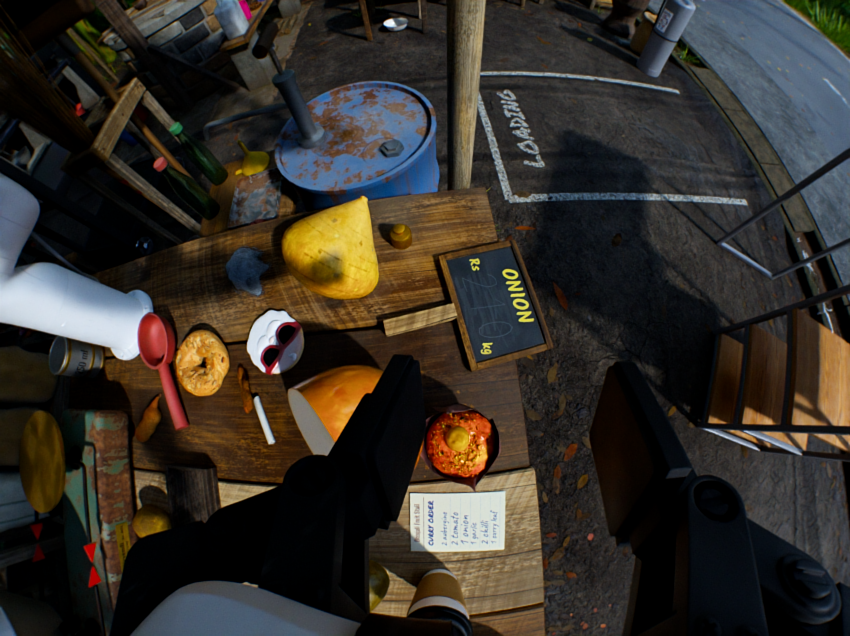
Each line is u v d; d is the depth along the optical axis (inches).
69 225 63.25
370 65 67.97
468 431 11.14
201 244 16.92
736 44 72.27
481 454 10.98
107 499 10.37
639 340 45.46
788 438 29.42
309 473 2.20
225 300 15.72
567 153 56.23
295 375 14.42
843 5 84.67
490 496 12.47
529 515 12.15
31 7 8.61
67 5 9.53
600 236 50.77
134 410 14.19
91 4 10.62
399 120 22.28
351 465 2.28
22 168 62.28
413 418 3.35
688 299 46.77
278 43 77.10
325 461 2.25
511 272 15.00
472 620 10.76
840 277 42.76
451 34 19.66
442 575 10.78
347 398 9.43
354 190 20.26
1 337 54.23
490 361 13.80
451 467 10.96
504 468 12.87
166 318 15.69
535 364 45.55
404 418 3.02
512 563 11.54
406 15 76.95
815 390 23.43
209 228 27.61
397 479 2.80
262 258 16.27
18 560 19.40
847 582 26.27
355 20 78.00
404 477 3.03
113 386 14.67
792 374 24.93
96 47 84.22
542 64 65.67
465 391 13.87
